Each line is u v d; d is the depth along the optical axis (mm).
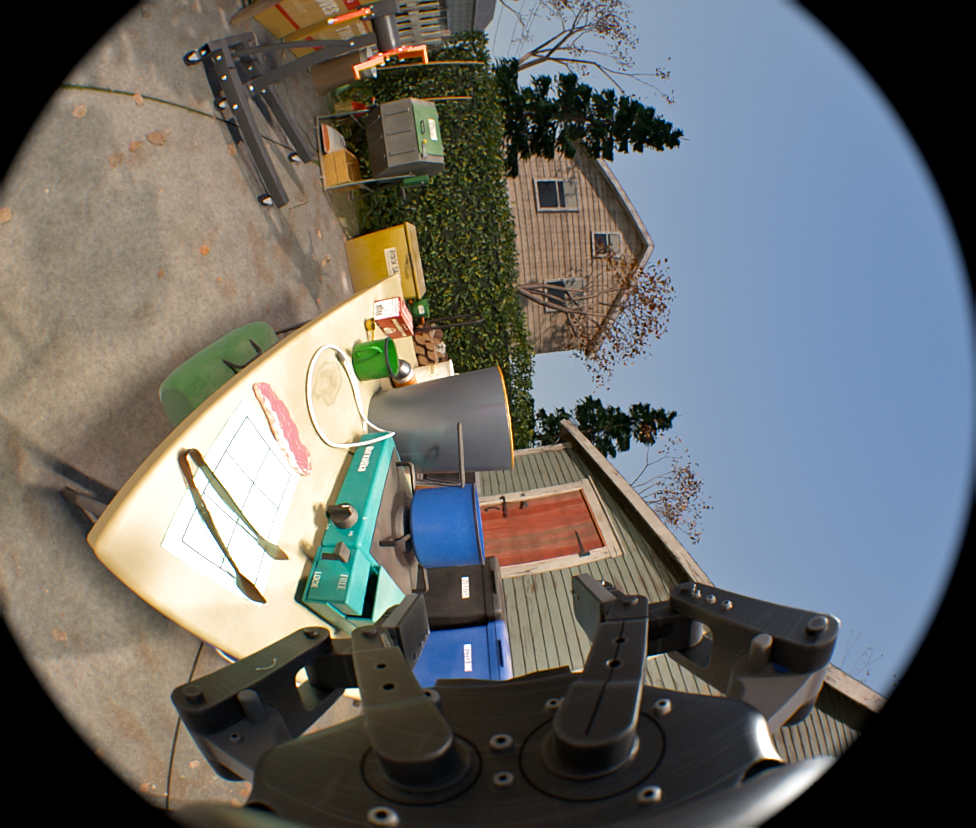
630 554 2243
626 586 1970
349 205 2279
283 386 333
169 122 321
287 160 1195
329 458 430
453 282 3006
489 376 632
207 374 607
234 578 181
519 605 2047
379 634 68
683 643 51
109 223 275
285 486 302
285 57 765
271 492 274
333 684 55
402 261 2269
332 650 62
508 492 3235
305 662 50
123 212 314
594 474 3242
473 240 2741
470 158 2356
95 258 263
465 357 3427
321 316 512
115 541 77
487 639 1388
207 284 775
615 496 2891
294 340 371
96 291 295
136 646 207
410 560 509
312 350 417
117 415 397
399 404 626
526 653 1660
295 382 362
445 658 1308
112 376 383
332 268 1955
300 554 299
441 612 1601
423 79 1790
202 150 553
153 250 485
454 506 454
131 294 430
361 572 312
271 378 309
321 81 1227
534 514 2899
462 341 3332
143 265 457
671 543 2025
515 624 1902
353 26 743
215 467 198
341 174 1727
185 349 685
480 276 2907
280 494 289
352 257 2235
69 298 203
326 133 1532
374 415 623
